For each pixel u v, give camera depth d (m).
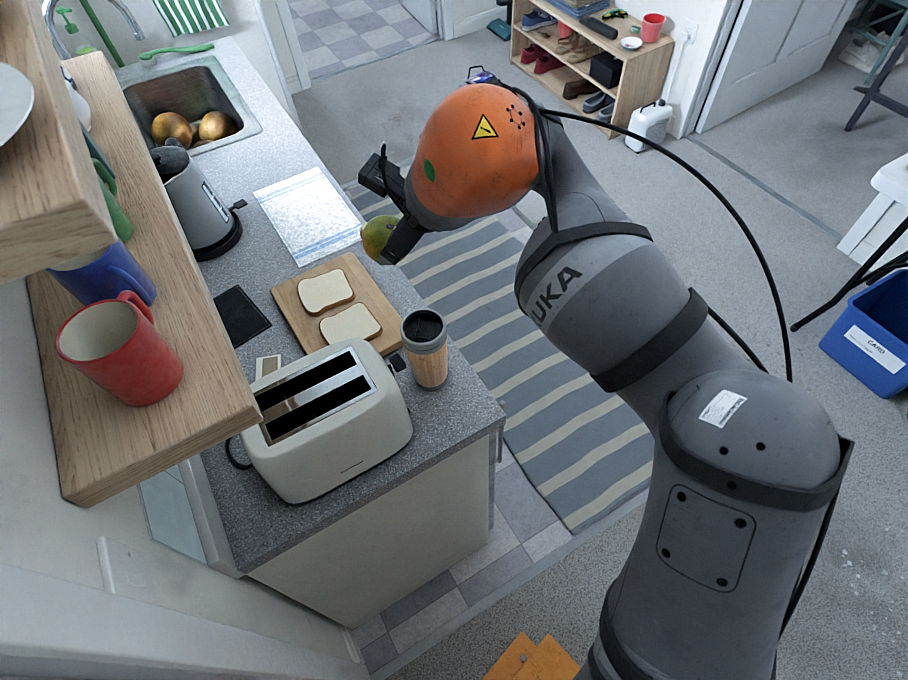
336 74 3.450
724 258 2.410
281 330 1.147
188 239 1.230
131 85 1.741
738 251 2.430
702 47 2.542
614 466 1.874
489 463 1.237
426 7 3.586
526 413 2.007
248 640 0.786
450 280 2.404
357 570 1.219
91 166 0.416
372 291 1.169
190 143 1.781
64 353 0.523
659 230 2.530
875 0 3.235
